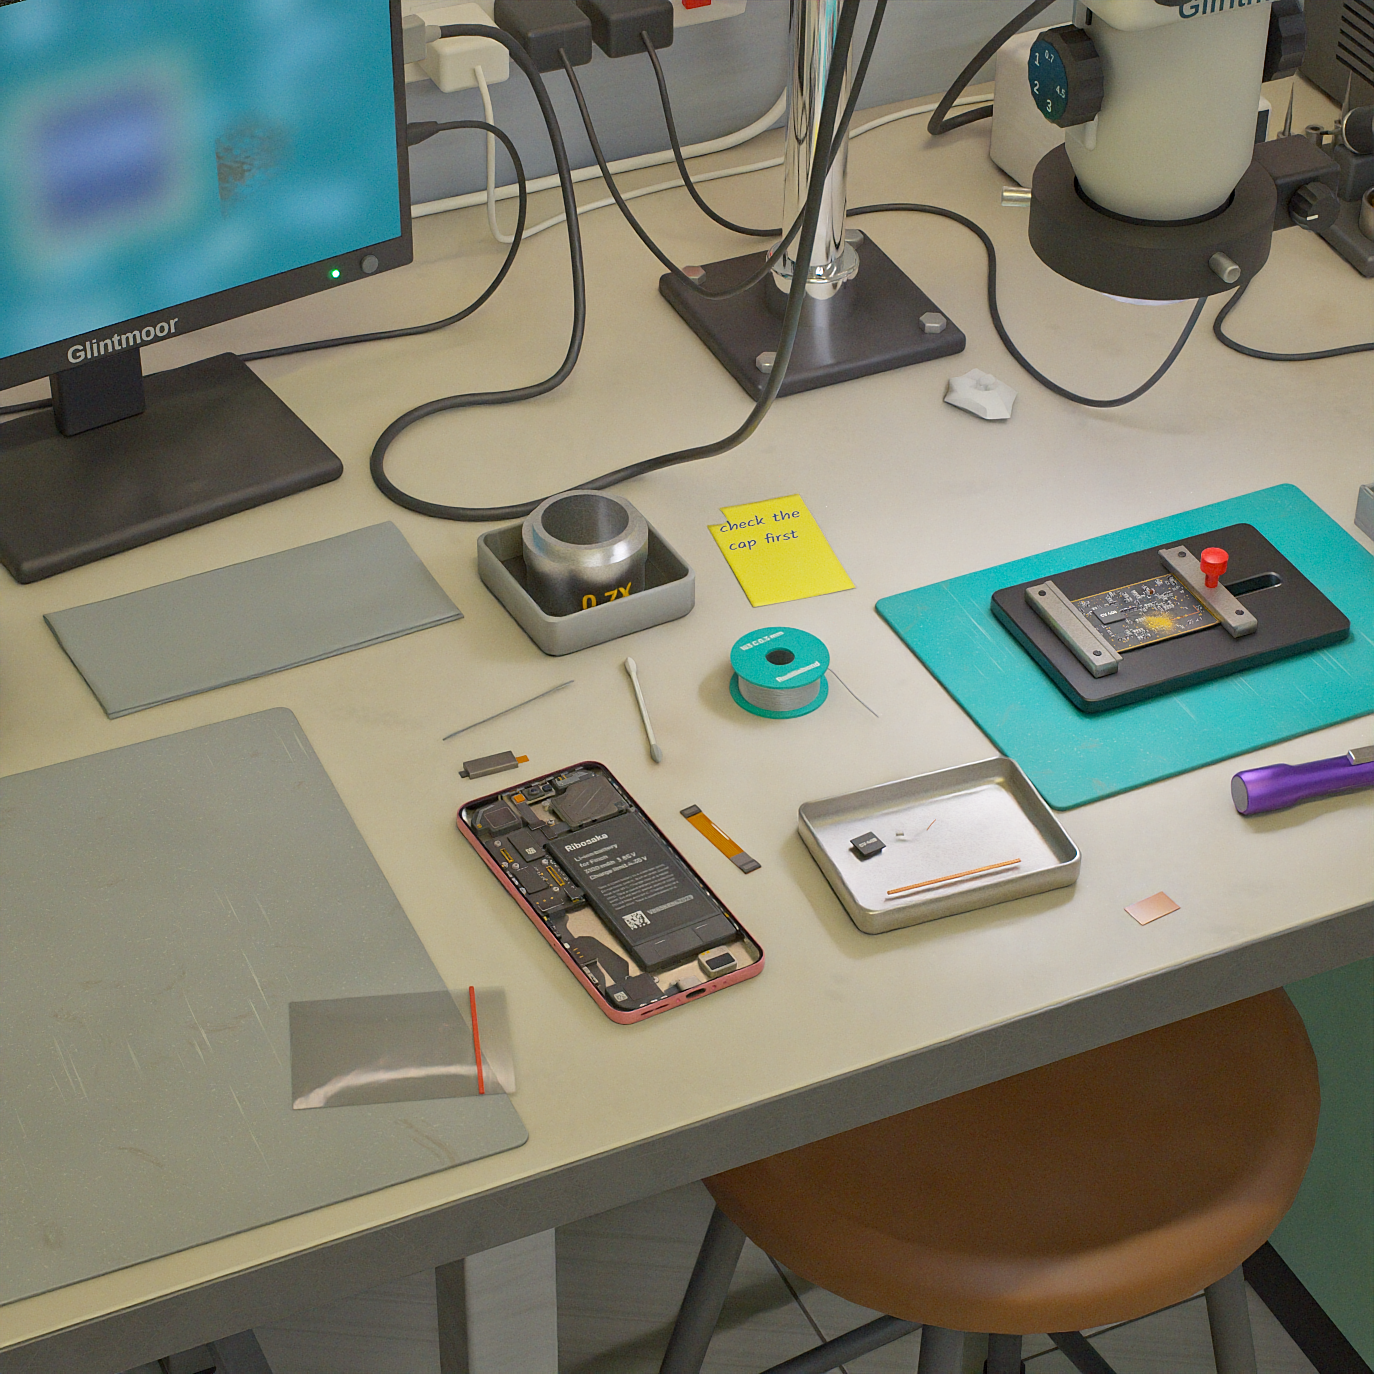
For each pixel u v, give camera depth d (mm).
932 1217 1595
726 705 1479
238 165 1547
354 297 1748
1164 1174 1619
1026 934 1362
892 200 1833
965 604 1535
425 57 1594
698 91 1866
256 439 1621
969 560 1567
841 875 1369
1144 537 1578
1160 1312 2231
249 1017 1317
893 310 1720
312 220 1589
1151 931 1364
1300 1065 1685
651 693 1485
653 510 1597
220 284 1579
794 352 1687
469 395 1662
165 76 1502
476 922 1365
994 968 1346
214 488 1587
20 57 1456
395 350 1708
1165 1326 2221
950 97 1817
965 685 1487
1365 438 1652
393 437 1638
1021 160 1826
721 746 1456
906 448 1641
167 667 1492
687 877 1378
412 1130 1269
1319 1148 2090
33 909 1366
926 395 1679
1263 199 1367
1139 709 1475
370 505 1598
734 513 1595
